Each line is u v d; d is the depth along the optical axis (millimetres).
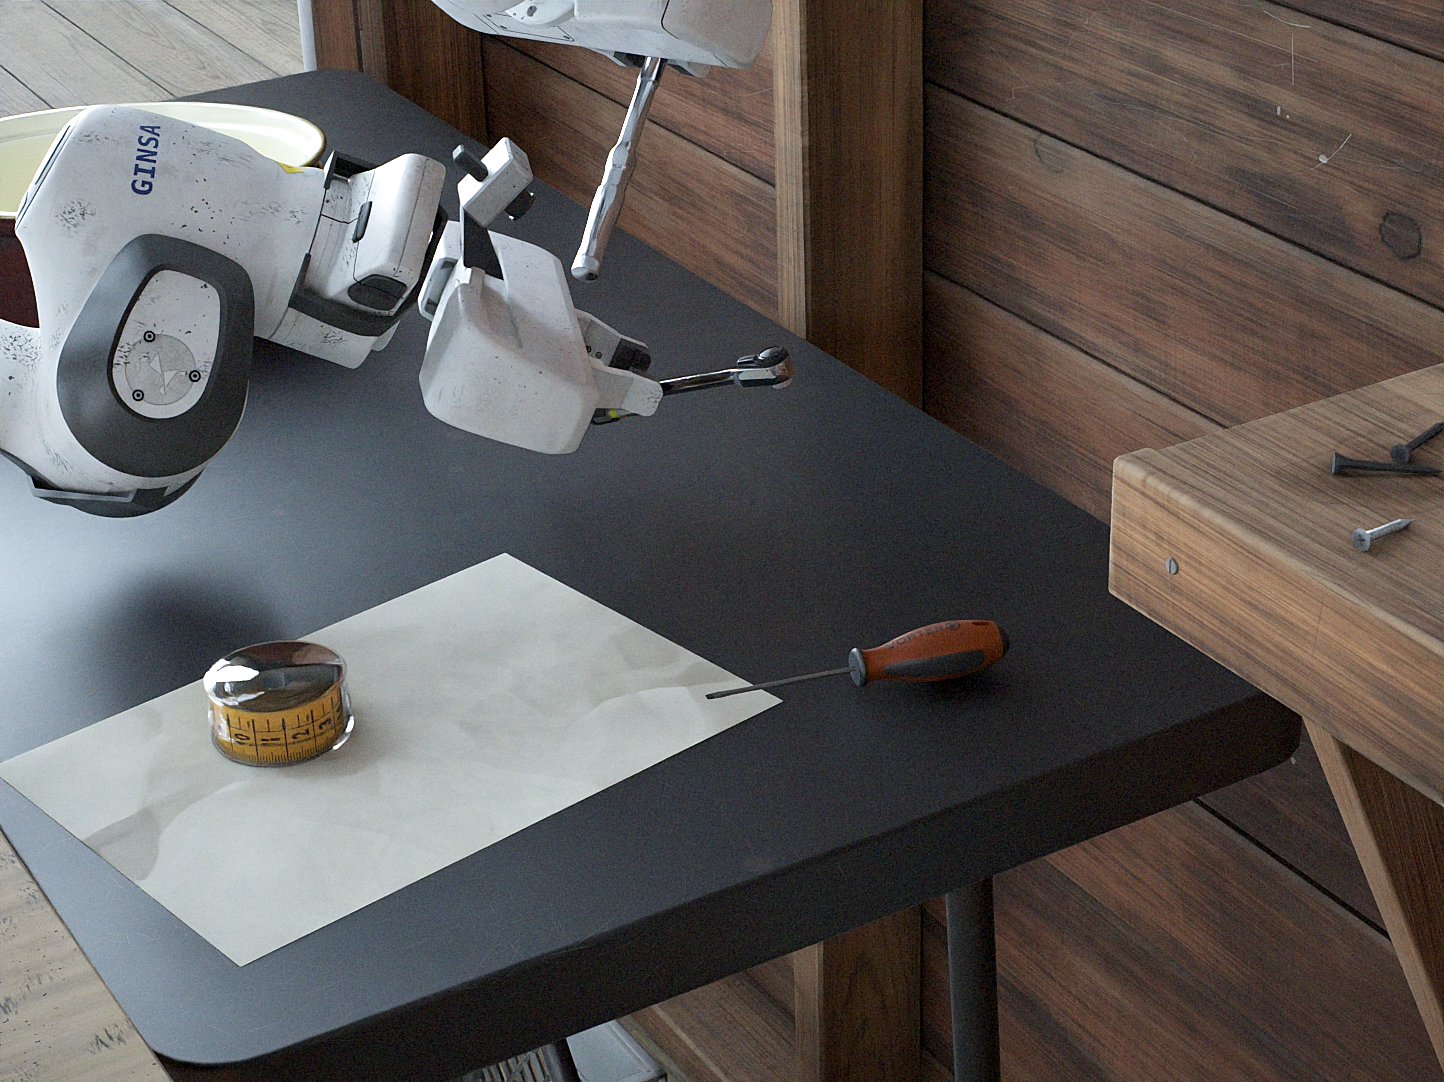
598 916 1110
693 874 1135
